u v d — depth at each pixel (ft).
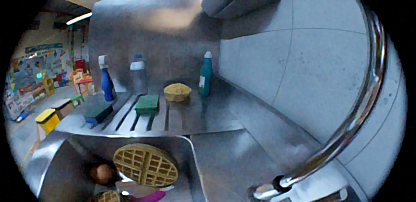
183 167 1.075
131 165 0.698
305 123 0.480
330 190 0.171
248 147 0.756
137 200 0.602
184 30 1.339
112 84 1.223
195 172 0.632
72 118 0.760
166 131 0.863
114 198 0.457
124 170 0.704
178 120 1.025
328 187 0.192
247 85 1.036
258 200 0.334
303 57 0.446
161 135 0.814
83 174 0.533
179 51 1.514
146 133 0.808
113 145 0.756
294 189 0.378
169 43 1.409
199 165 0.595
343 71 0.246
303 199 0.279
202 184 0.475
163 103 1.326
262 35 0.713
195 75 1.789
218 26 1.387
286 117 0.619
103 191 0.532
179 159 1.004
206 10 0.958
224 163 0.618
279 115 0.631
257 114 0.820
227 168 0.582
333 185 0.173
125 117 0.961
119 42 1.187
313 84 0.423
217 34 1.465
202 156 0.664
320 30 0.276
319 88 0.391
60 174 0.259
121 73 1.467
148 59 1.470
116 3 0.749
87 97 7.089
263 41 0.724
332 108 0.326
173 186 0.897
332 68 0.299
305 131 0.474
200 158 0.647
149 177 0.752
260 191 0.335
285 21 0.458
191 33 1.387
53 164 0.244
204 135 0.862
